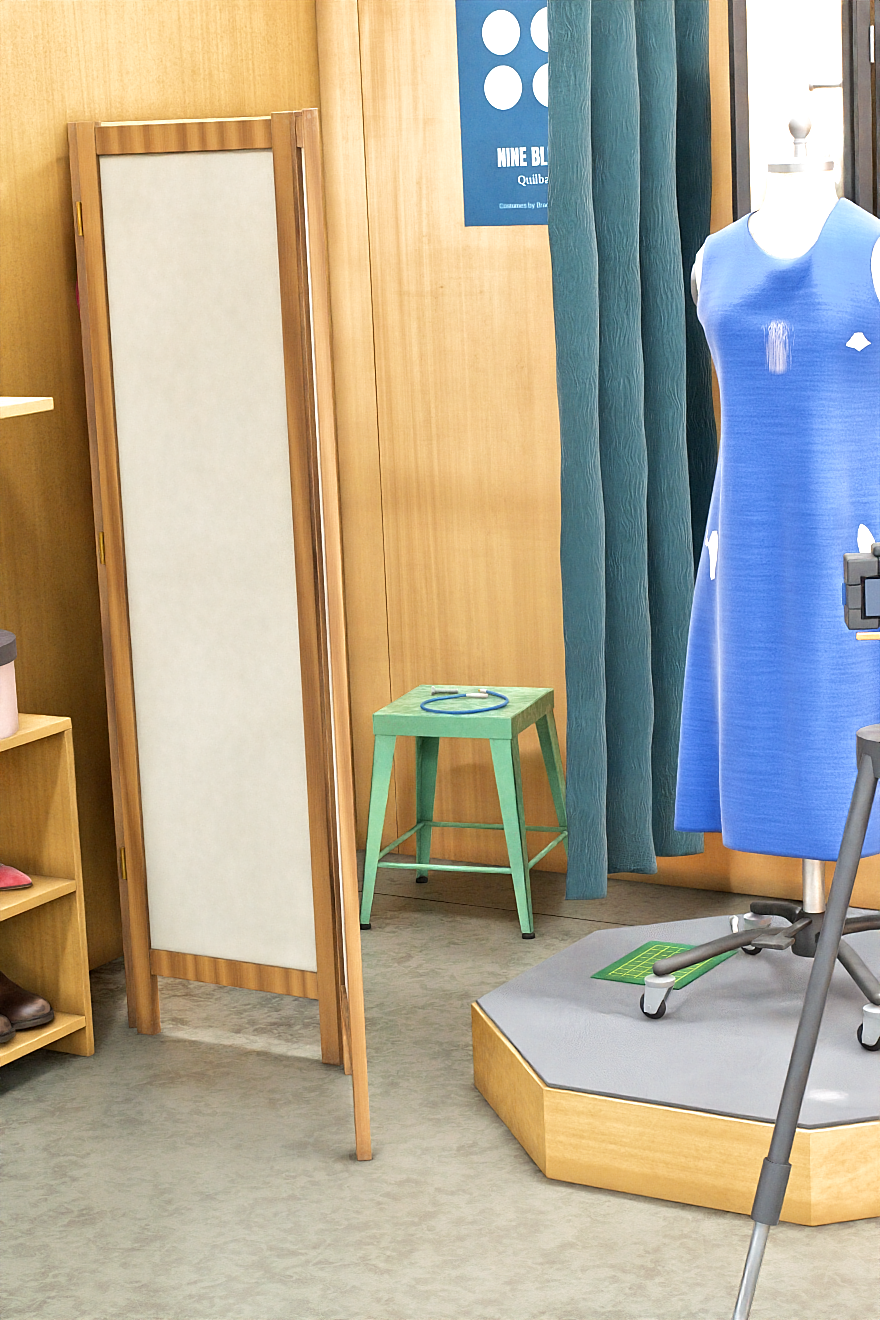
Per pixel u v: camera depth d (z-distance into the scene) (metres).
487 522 6.121
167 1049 5.117
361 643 6.357
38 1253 4.206
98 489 5.052
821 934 3.015
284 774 4.937
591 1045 4.553
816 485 4.402
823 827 4.502
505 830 5.701
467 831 6.301
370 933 5.795
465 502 6.141
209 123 4.753
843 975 4.861
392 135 6.064
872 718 4.498
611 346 5.331
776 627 4.496
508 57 5.879
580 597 5.286
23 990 5.068
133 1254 4.186
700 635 4.668
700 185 5.573
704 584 4.638
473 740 6.247
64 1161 4.579
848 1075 4.359
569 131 5.112
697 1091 4.318
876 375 4.421
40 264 5.349
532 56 5.849
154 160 4.836
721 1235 4.160
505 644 6.156
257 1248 4.188
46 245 5.361
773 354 4.403
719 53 5.628
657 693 5.629
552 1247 4.143
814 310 4.360
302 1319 3.931
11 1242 4.252
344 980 4.900
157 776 5.089
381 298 6.157
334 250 6.198
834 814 4.495
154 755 5.083
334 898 4.932
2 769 5.074
